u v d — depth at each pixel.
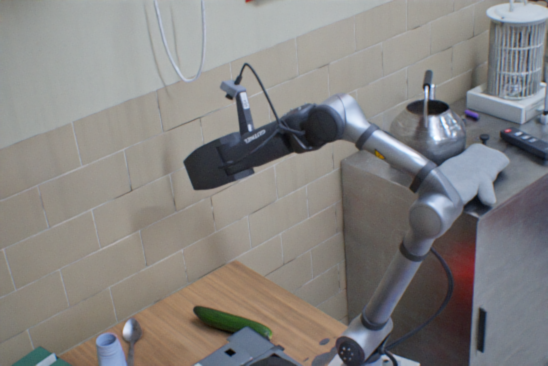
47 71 1.527
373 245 2.216
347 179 2.192
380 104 2.222
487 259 1.983
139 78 1.670
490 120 2.312
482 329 2.073
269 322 1.775
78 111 1.600
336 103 1.307
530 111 2.278
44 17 1.486
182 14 1.689
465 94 2.482
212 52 1.775
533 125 2.261
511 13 2.210
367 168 2.125
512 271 2.095
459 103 2.432
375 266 2.246
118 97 1.651
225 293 1.882
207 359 1.549
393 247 2.154
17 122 1.520
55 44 1.519
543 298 2.282
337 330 1.731
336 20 2.000
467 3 2.336
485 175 1.953
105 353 1.495
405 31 2.191
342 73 2.078
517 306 2.185
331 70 2.047
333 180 2.195
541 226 2.122
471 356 2.091
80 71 1.573
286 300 1.839
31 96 1.521
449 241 1.980
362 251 2.265
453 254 1.987
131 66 1.648
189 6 1.694
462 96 2.474
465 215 1.900
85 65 1.576
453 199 1.273
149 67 1.678
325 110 1.292
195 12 1.709
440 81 2.373
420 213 1.265
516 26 2.336
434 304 2.115
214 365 1.532
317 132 1.319
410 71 2.263
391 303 1.425
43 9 1.480
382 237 2.173
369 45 2.112
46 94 1.541
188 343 1.736
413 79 2.284
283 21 1.883
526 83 2.369
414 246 1.318
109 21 1.580
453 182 1.916
